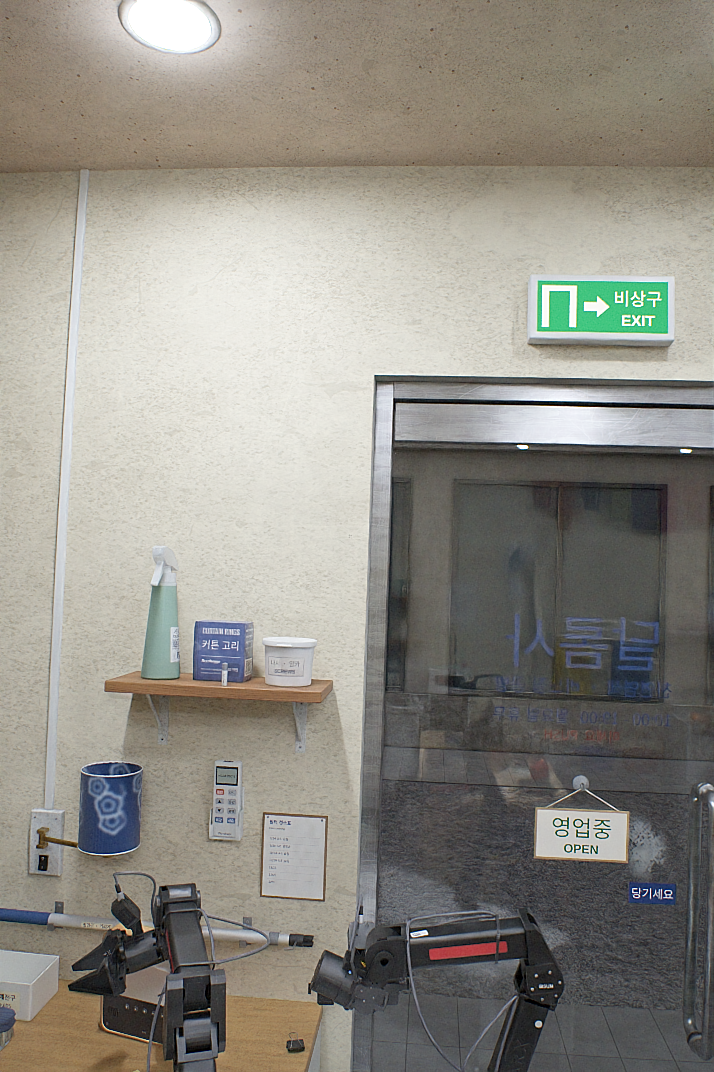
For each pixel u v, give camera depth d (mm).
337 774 1715
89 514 1791
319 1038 1661
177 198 1816
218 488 1770
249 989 1704
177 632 1660
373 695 1767
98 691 1767
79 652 1776
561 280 1689
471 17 1284
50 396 1814
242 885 1718
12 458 1814
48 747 1759
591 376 1717
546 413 1789
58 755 1767
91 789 1616
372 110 1563
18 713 1780
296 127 1634
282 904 1709
